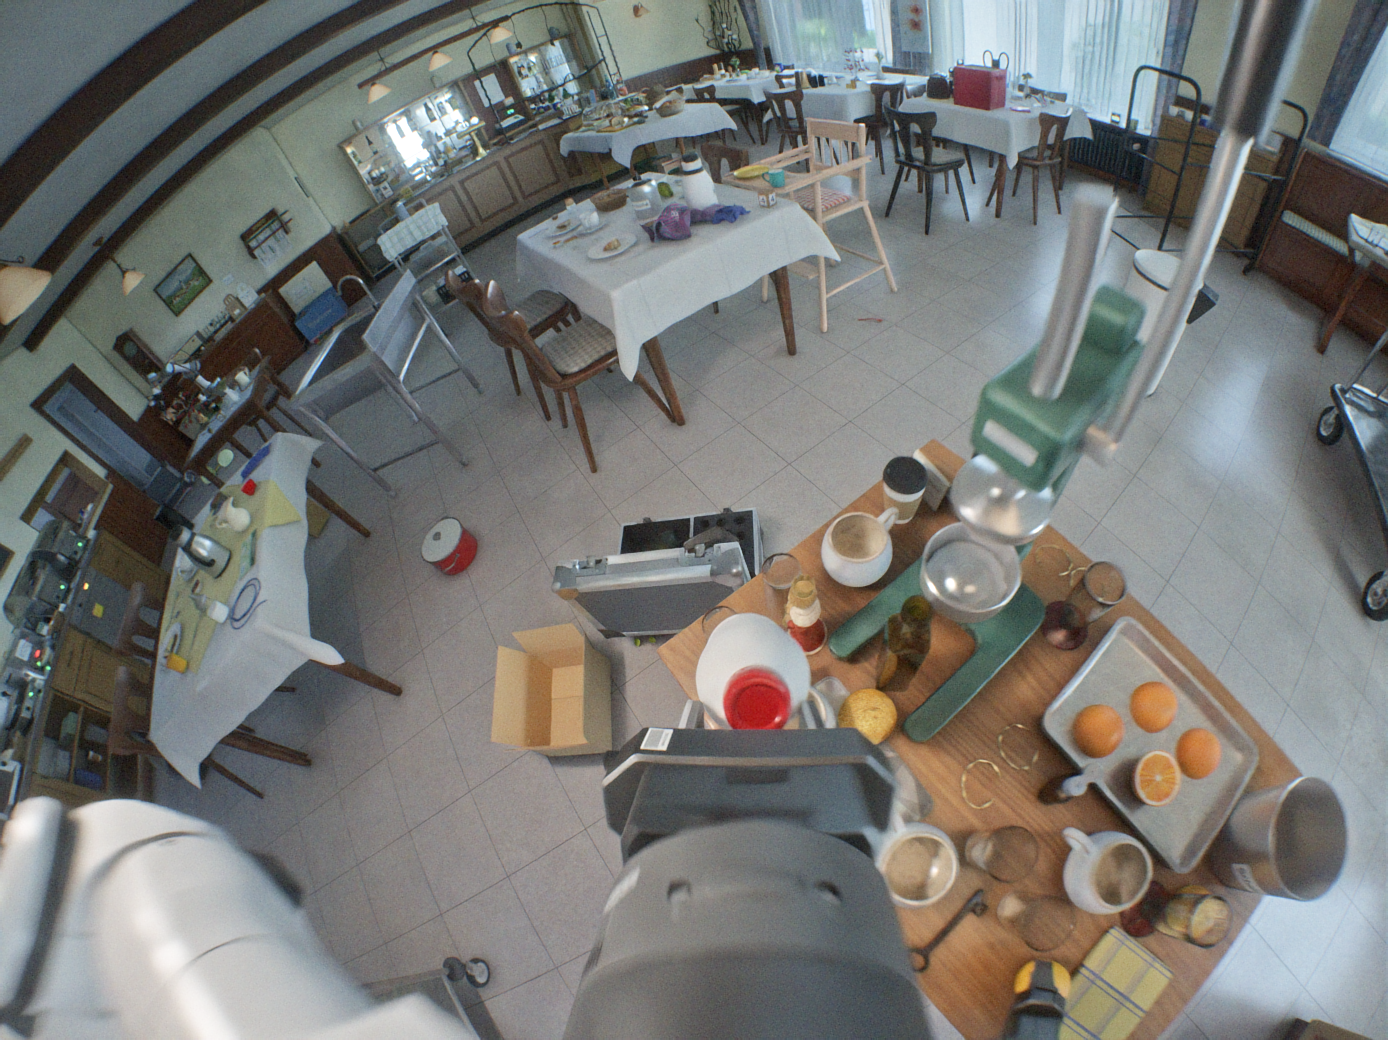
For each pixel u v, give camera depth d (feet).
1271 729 2.901
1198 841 1.194
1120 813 1.404
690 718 0.767
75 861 0.202
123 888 0.194
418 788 4.853
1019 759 1.687
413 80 12.808
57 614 4.938
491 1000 3.399
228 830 4.904
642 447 6.896
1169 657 1.588
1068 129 7.367
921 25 9.493
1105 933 1.181
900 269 8.077
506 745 4.955
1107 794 1.411
